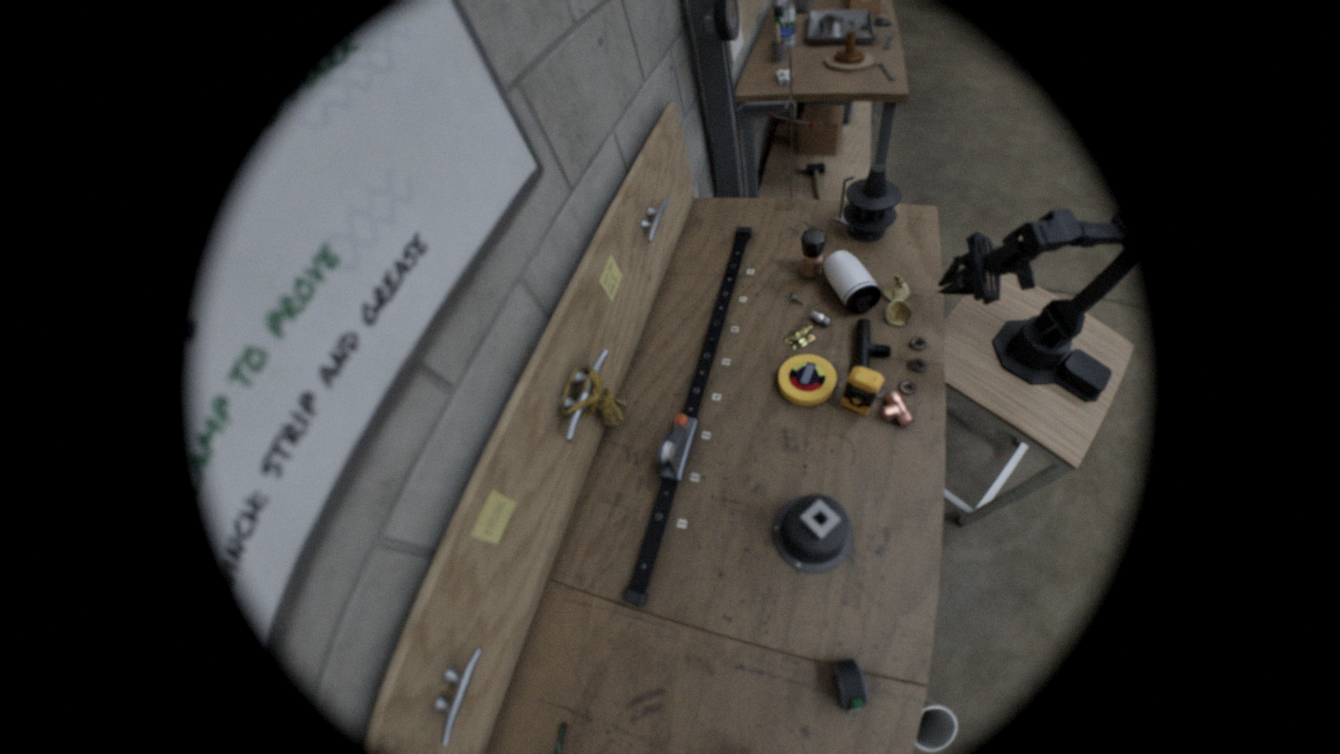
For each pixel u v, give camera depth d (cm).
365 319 43.2
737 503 83.2
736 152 145.9
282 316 34.9
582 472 91.0
